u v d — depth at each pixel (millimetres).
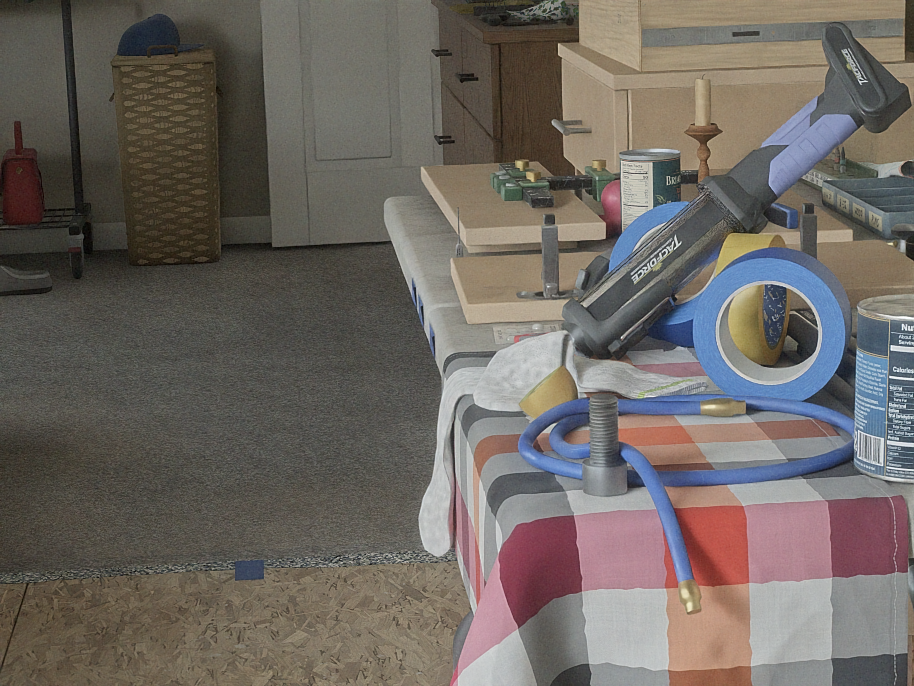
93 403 5143
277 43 6976
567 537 1491
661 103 3013
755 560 1503
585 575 1499
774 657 1516
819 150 1933
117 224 7220
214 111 6831
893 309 1574
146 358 5599
